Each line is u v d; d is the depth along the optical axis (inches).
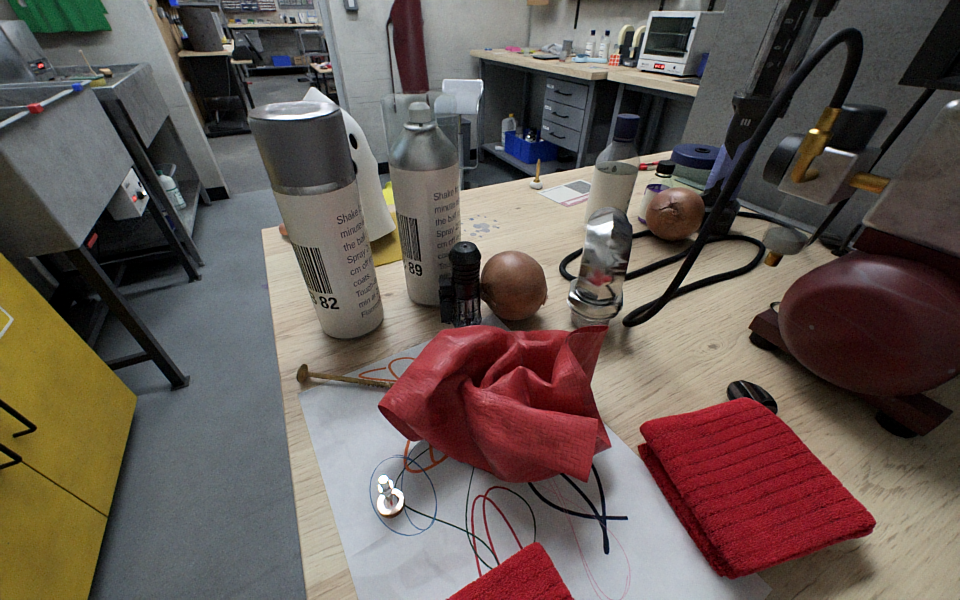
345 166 11.32
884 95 18.51
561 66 86.41
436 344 10.63
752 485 9.16
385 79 114.64
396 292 17.45
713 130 26.19
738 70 23.79
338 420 12.00
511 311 14.38
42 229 39.59
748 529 8.45
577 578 8.70
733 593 8.48
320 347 14.60
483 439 9.48
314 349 14.51
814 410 12.40
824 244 21.19
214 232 96.29
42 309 39.68
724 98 24.98
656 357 14.26
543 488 10.32
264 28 295.97
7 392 32.69
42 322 39.11
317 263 12.45
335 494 10.17
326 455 11.06
